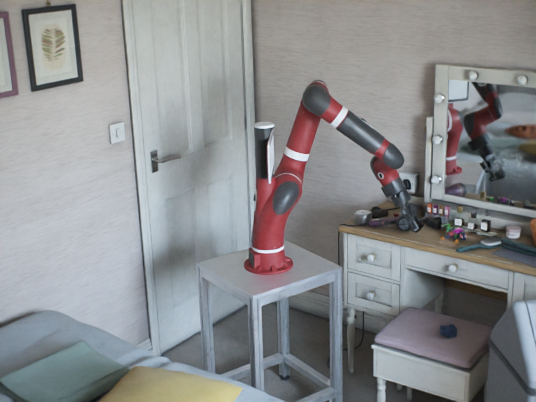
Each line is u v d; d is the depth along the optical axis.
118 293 3.923
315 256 3.580
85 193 3.651
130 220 3.903
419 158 3.972
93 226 3.723
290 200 3.343
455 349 3.269
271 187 3.357
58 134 3.476
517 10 3.490
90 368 2.889
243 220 4.612
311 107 3.264
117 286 3.910
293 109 4.351
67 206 3.582
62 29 3.392
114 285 3.893
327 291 4.552
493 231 3.665
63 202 3.561
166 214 4.105
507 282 3.356
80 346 3.013
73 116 3.523
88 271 3.746
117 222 3.838
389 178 3.430
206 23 4.096
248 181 4.584
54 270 3.586
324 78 4.178
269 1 4.254
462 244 3.529
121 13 3.638
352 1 3.959
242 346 4.311
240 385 2.822
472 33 3.639
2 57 3.187
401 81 3.917
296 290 3.344
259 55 4.390
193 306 4.391
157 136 3.952
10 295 3.421
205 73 4.156
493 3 3.545
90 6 3.494
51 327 3.286
